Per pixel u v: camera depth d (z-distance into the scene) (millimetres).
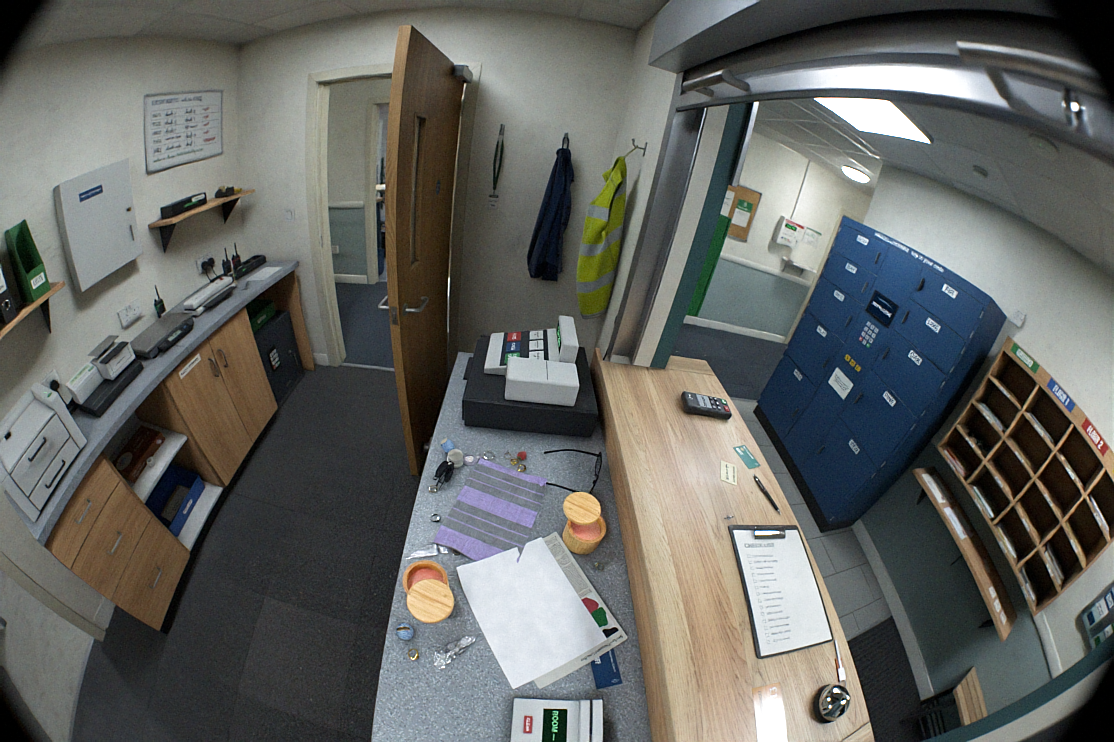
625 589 687
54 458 344
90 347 693
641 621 600
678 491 774
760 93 374
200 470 1261
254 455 1683
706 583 585
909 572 1268
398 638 525
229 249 1673
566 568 713
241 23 725
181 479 1261
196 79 820
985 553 735
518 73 1421
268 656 890
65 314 514
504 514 806
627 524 777
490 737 404
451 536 728
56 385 475
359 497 1674
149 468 894
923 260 1179
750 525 705
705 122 726
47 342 422
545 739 392
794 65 304
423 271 1523
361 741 750
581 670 532
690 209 879
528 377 950
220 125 1181
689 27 428
